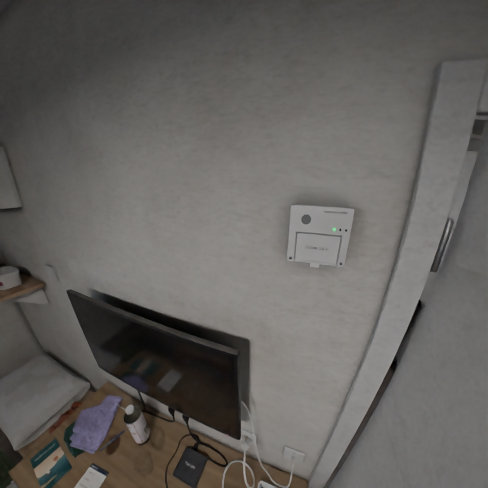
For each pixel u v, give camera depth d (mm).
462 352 211
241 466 694
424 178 250
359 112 263
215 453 738
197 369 450
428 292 1508
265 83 294
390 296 320
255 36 274
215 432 757
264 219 373
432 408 240
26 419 907
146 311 618
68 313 920
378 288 335
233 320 486
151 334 472
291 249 338
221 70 309
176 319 571
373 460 361
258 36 272
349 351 398
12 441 818
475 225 218
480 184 213
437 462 207
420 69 219
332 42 244
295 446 590
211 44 299
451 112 214
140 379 606
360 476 398
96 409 872
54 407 1016
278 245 380
